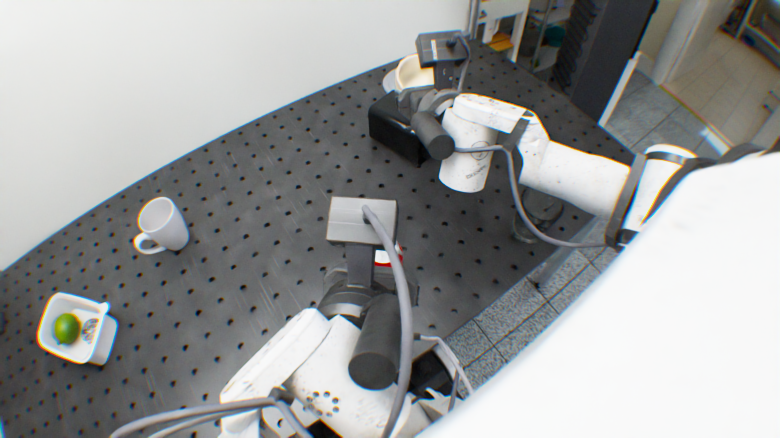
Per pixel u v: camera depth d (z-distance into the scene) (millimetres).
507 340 1339
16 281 667
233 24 704
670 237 68
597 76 1608
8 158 545
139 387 549
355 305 324
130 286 665
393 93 810
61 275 678
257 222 746
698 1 1629
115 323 610
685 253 61
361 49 959
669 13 1899
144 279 674
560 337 63
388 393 269
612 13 1302
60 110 577
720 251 54
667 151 319
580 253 1533
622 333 54
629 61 1507
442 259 685
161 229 626
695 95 2265
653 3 1207
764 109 2259
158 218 694
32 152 583
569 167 390
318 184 796
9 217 622
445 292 648
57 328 544
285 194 784
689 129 2019
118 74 618
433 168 811
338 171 815
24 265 693
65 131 614
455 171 467
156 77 681
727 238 56
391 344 251
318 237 721
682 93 2265
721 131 2026
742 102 2280
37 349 572
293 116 928
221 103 832
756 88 2467
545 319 1375
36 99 522
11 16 383
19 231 664
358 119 910
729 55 2816
